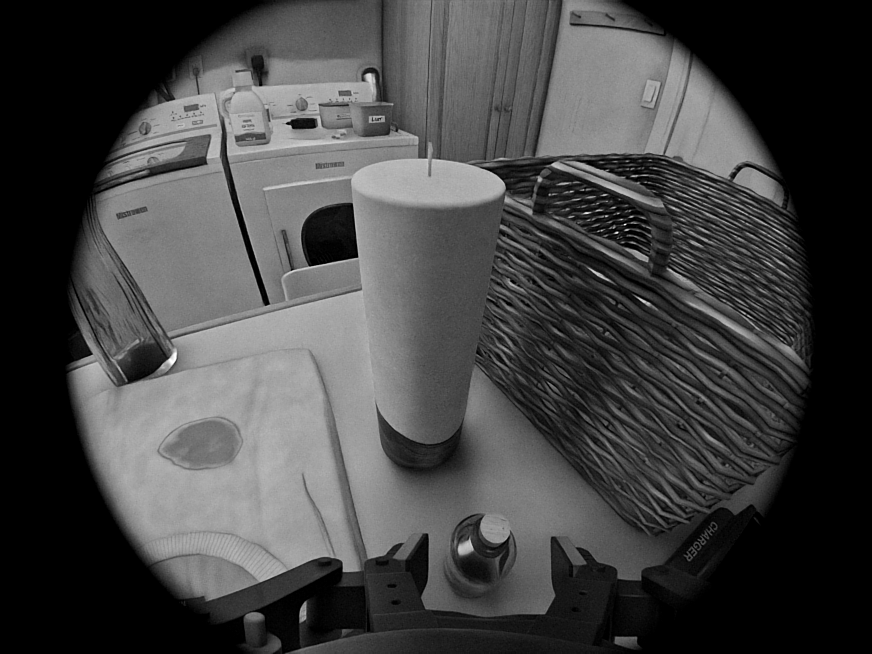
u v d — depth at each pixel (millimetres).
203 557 187
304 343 389
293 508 221
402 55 1494
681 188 462
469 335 191
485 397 344
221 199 1098
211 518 209
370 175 155
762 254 391
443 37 1278
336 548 206
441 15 1208
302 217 1250
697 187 442
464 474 280
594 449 256
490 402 340
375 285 166
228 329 399
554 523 251
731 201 406
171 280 1165
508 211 244
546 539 242
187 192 1026
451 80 1409
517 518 254
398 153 1318
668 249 153
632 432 314
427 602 206
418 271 150
